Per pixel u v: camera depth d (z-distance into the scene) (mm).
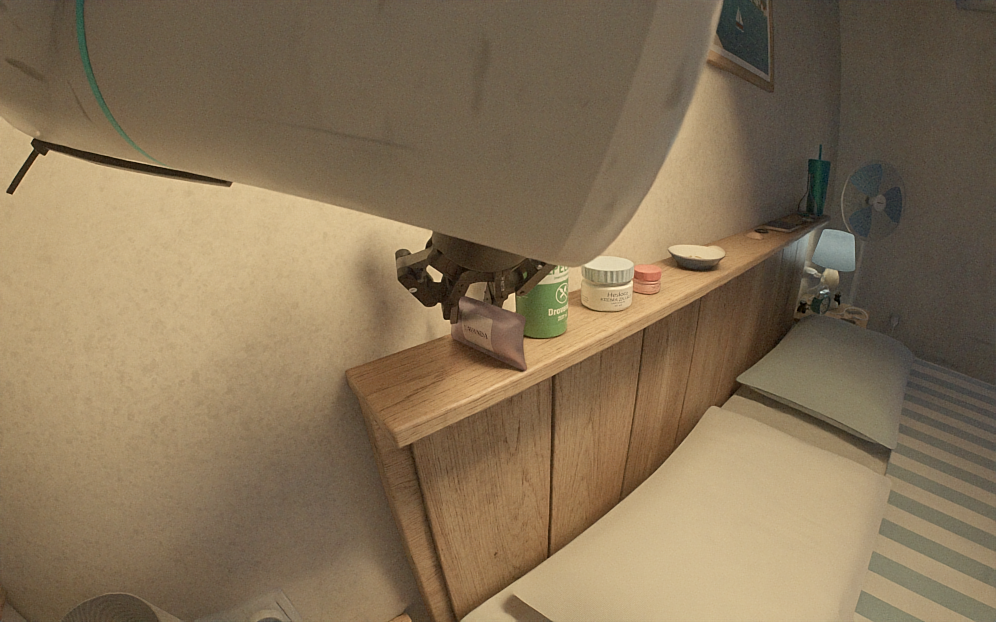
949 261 1364
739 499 541
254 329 317
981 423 667
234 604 351
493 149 56
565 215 64
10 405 182
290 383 349
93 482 238
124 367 248
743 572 423
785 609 357
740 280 850
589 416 580
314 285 342
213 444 312
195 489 306
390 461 391
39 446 202
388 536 475
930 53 1135
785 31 898
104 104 58
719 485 574
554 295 403
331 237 340
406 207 74
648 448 764
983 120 1033
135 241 236
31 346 192
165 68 51
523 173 58
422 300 334
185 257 265
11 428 183
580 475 618
